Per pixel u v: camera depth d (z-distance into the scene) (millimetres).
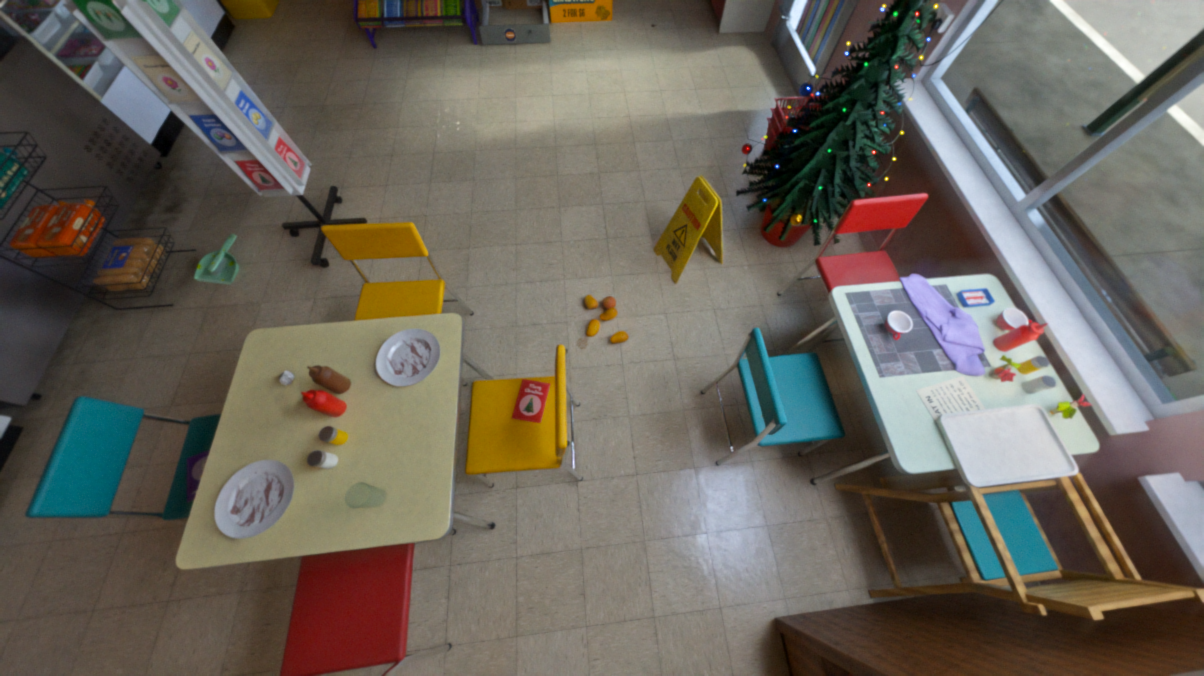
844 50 2798
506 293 2516
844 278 2063
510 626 1776
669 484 2052
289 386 1467
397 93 3318
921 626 1449
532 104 3305
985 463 1398
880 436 2189
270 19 3724
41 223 1993
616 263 2638
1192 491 1336
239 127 1888
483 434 1671
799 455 2125
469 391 2235
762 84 3505
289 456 1362
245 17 3704
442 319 1603
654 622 1797
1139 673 939
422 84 3377
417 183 2894
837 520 2000
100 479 1347
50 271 2212
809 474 2092
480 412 1710
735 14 3704
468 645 1743
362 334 1565
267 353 1520
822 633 1506
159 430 2098
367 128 3128
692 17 3934
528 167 2994
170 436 2087
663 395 2256
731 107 3359
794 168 2250
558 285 2552
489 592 1829
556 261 2632
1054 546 1757
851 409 2251
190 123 1825
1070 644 1143
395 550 1480
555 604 1816
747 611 1825
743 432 2178
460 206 2812
